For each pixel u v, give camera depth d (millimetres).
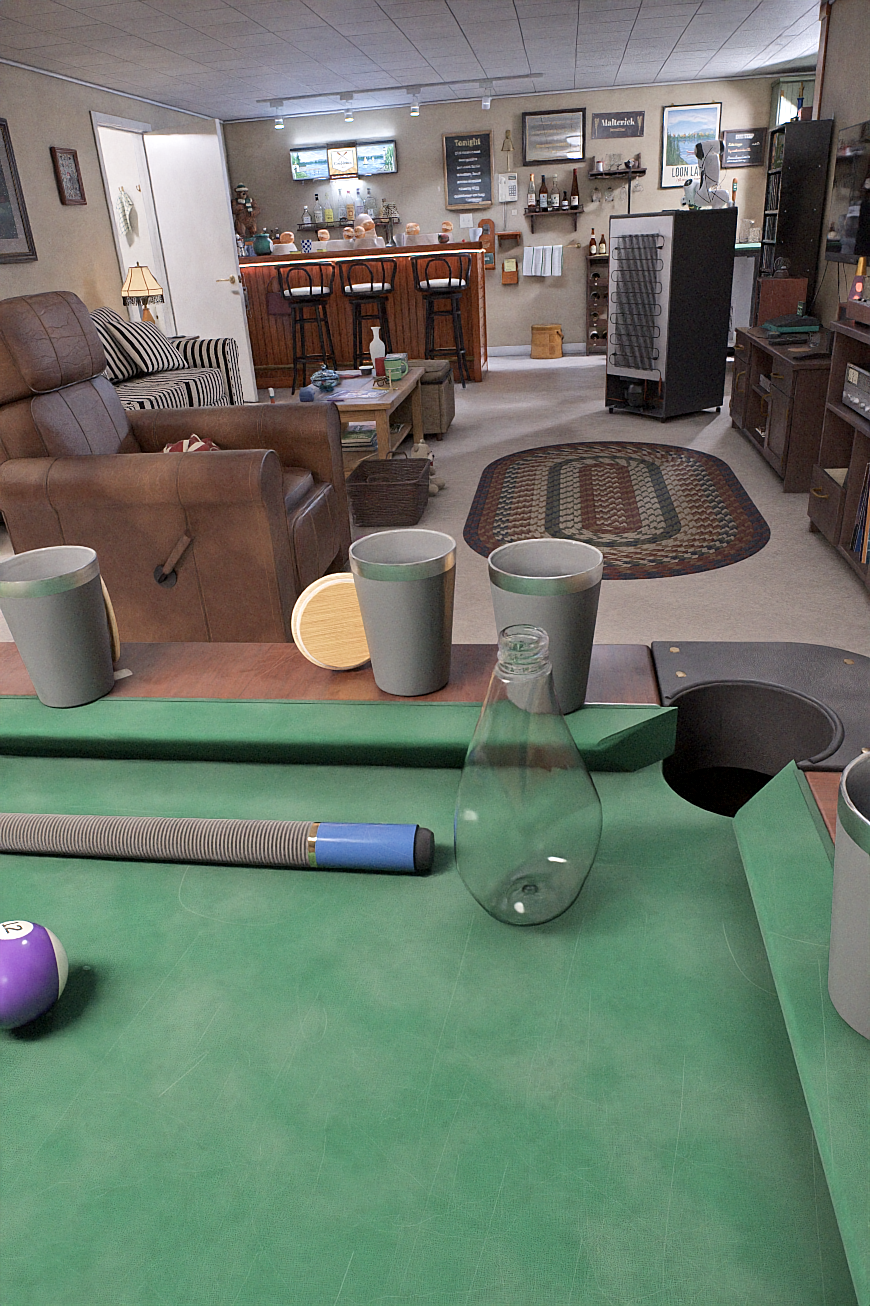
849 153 4042
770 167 5139
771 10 4865
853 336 2811
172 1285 351
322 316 7196
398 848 558
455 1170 389
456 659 756
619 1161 388
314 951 515
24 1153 407
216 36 4671
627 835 595
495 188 7836
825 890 474
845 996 388
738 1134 395
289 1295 345
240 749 683
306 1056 449
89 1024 475
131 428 3017
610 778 656
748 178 7524
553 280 8119
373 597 658
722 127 7379
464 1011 469
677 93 7312
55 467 2413
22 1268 359
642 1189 375
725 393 6070
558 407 5955
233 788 675
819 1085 369
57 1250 366
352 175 7857
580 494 4027
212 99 6682
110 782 693
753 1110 405
